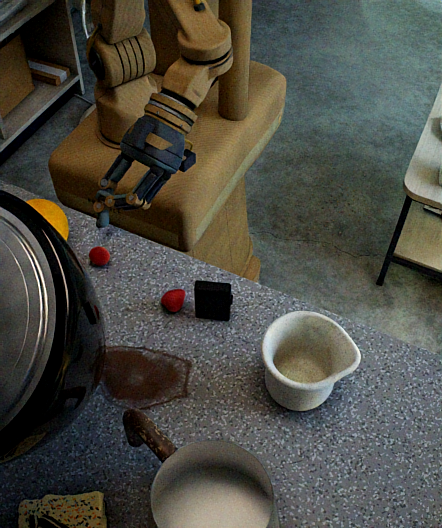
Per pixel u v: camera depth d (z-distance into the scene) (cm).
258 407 59.4
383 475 54.9
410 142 222.2
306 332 58.3
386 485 54.3
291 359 61.8
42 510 48.2
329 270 183.4
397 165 213.9
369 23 277.4
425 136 160.1
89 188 100.0
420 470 55.2
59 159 99.9
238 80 98.5
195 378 61.4
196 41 65.6
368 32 272.0
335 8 285.8
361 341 64.4
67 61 227.8
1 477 54.1
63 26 214.9
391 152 218.3
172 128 67.0
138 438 51.8
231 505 52.8
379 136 223.9
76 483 54.1
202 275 69.8
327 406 59.6
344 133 224.6
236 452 48.4
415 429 57.9
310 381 60.4
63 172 100.3
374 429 58.0
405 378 61.5
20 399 34.9
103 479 54.4
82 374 38.2
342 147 219.5
